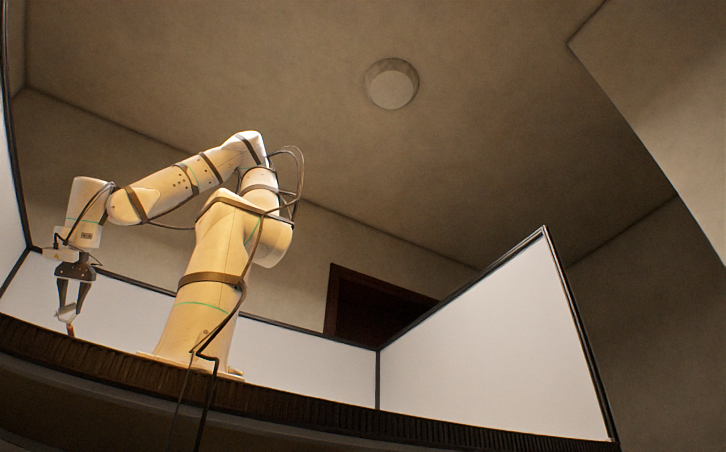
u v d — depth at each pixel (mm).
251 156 1193
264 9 1904
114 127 2382
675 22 1401
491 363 1485
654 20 1500
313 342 2132
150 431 828
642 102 1438
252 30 1982
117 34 1983
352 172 2674
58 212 1888
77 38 1989
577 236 3116
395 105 2208
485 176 2674
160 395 521
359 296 2798
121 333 1673
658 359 2449
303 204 2847
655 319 2575
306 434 617
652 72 1437
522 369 1344
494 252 3287
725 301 2200
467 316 1713
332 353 2148
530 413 1242
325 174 2693
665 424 2234
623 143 2435
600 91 2176
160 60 2100
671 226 2712
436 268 3190
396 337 2151
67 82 2186
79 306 1002
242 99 2281
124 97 2270
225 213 838
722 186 1069
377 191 2800
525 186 2733
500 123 2362
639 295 2748
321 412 613
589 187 2724
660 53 1428
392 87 2109
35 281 1600
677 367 2317
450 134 2430
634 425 2407
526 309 1431
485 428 744
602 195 2777
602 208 2875
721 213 1047
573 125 2354
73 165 2082
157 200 1032
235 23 1955
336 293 2512
